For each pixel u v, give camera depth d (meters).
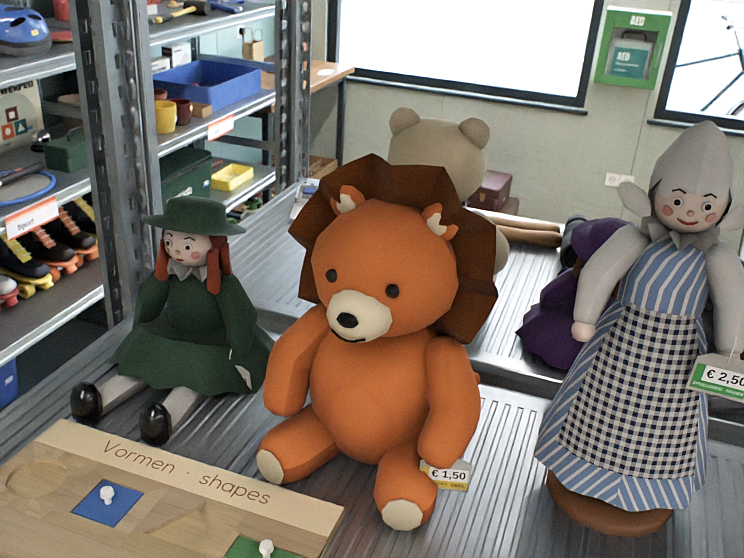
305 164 1.387
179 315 0.800
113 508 0.623
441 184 0.600
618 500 0.619
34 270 2.452
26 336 2.304
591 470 0.623
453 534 0.631
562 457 0.644
